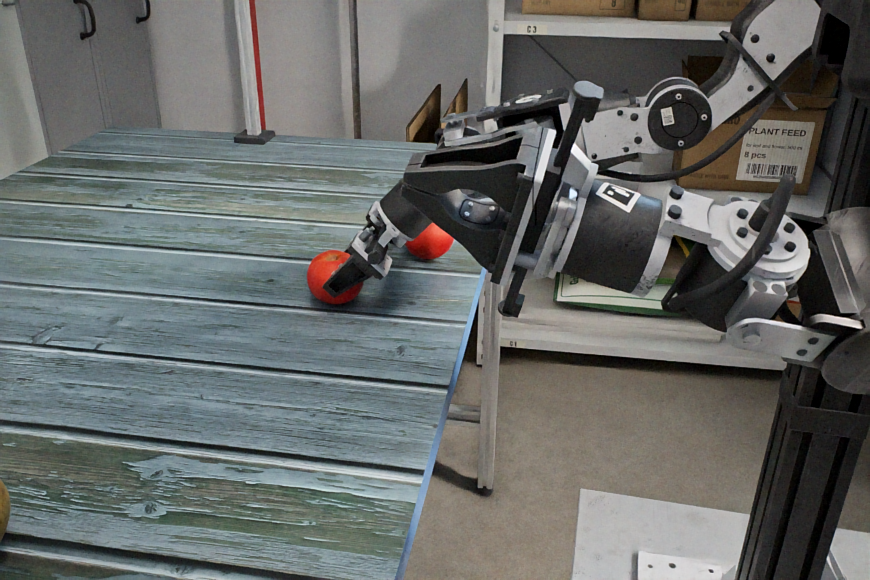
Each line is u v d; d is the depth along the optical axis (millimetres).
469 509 1733
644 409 2075
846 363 434
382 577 537
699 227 417
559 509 1735
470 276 961
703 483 1815
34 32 1897
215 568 543
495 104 1917
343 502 603
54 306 885
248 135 1470
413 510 596
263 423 692
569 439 1958
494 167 423
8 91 1780
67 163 1350
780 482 722
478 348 2231
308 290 925
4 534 571
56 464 641
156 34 2439
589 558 974
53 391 734
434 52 2331
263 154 1404
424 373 766
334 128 2483
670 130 729
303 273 966
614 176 785
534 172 412
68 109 2052
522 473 1842
